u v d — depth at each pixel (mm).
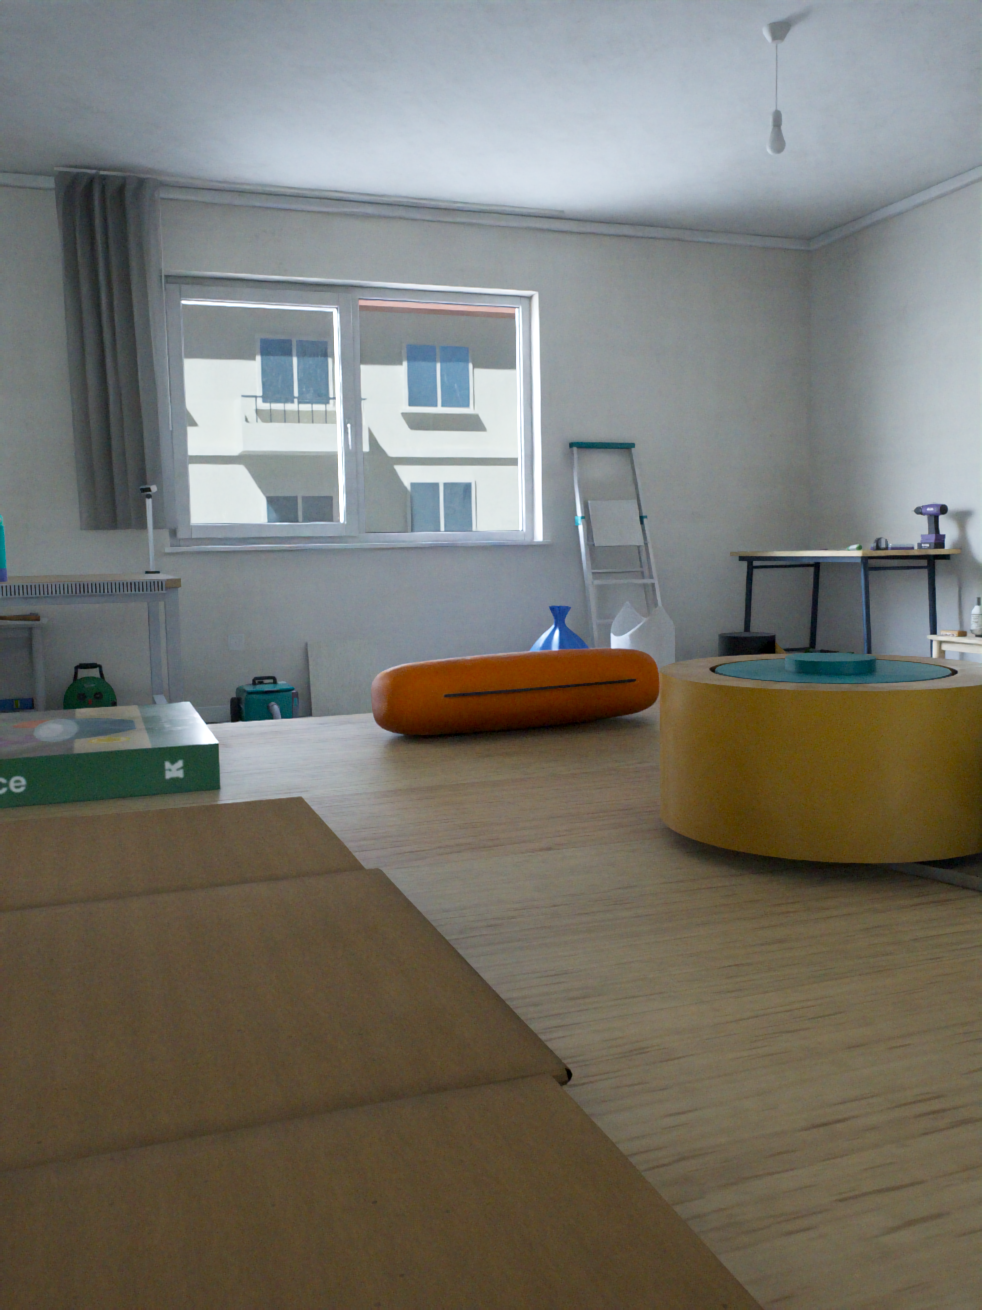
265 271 5671
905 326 5989
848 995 239
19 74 4154
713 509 6636
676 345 6465
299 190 5516
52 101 4407
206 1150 168
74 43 3911
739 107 4606
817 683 329
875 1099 194
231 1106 181
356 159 5130
